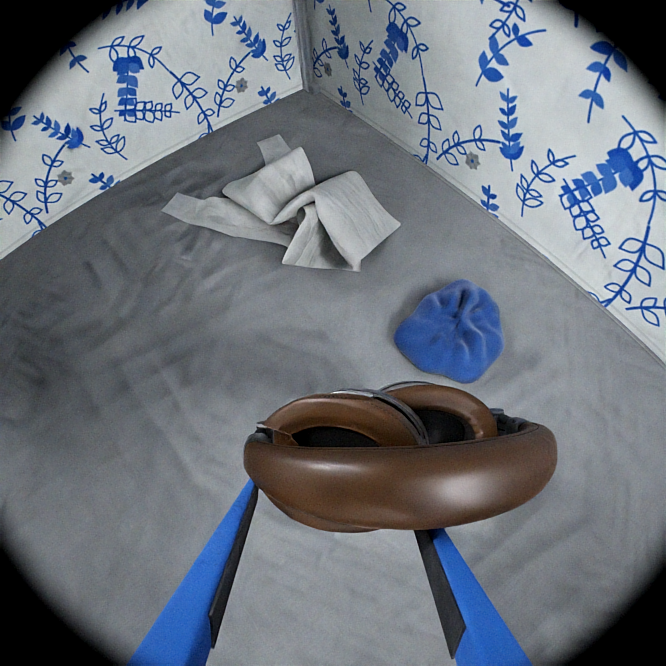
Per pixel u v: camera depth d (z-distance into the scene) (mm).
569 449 372
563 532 336
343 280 481
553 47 303
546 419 388
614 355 416
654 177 301
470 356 393
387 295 467
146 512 364
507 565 327
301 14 550
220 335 453
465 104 439
